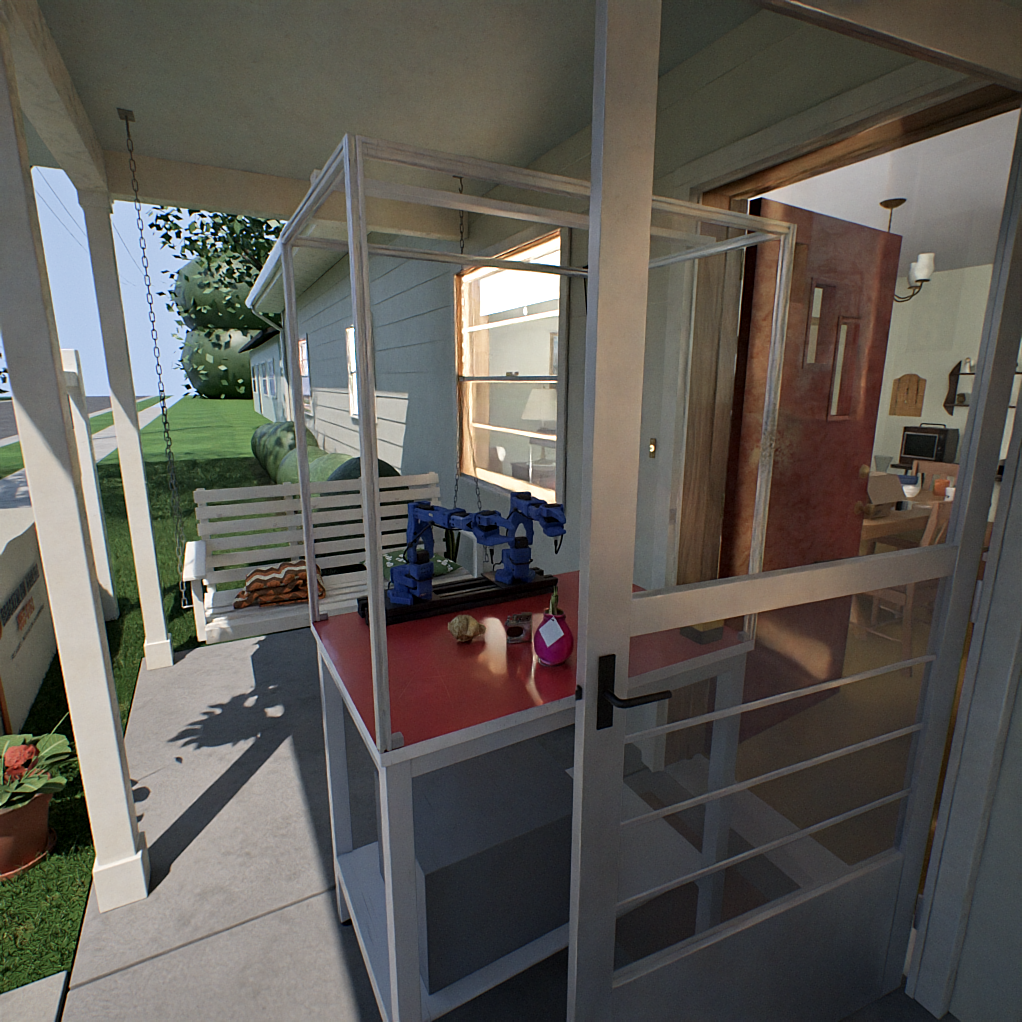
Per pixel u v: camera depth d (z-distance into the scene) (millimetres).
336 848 1519
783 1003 1231
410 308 4323
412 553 1353
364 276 762
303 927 1579
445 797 1321
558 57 1772
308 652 3177
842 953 1282
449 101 2053
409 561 1364
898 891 1321
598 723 871
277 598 2533
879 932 1326
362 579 2894
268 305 10016
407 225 3133
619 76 686
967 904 1292
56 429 1370
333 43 1703
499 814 1269
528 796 1325
